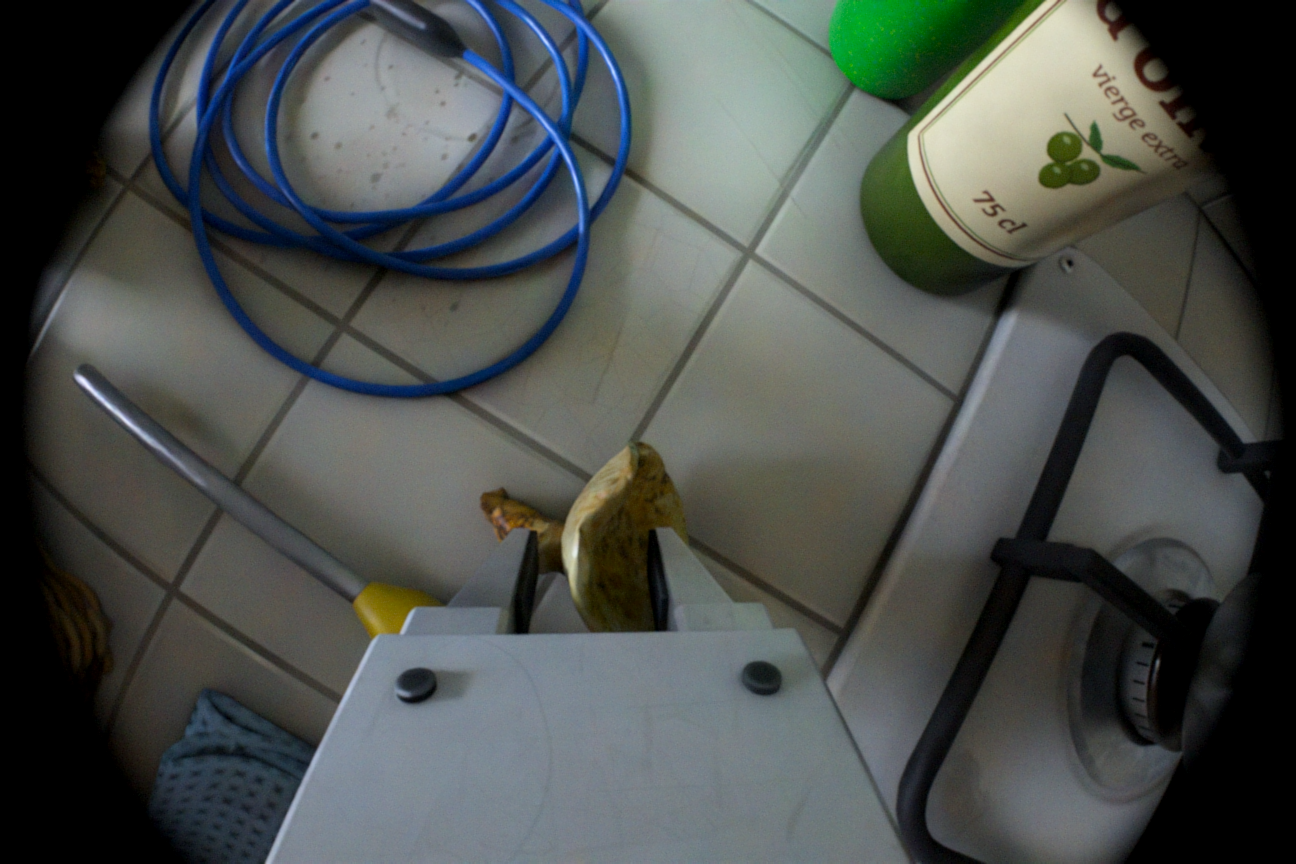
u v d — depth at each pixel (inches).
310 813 2.30
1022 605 7.74
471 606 4.53
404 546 6.68
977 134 5.63
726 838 2.36
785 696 3.21
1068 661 7.82
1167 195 4.83
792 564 7.53
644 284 7.51
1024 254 6.52
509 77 7.22
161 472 6.21
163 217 6.44
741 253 7.80
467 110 7.29
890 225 7.52
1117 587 6.15
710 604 4.48
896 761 7.18
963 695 6.80
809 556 7.58
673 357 7.49
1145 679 7.34
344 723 2.81
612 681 3.27
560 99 7.54
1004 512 7.81
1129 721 7.98
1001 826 7.40
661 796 2.56
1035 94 4.80
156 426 5.79
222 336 6.48
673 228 7.66
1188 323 9.43
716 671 3.39
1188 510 8.57
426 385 6.71
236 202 6.36
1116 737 7.74
